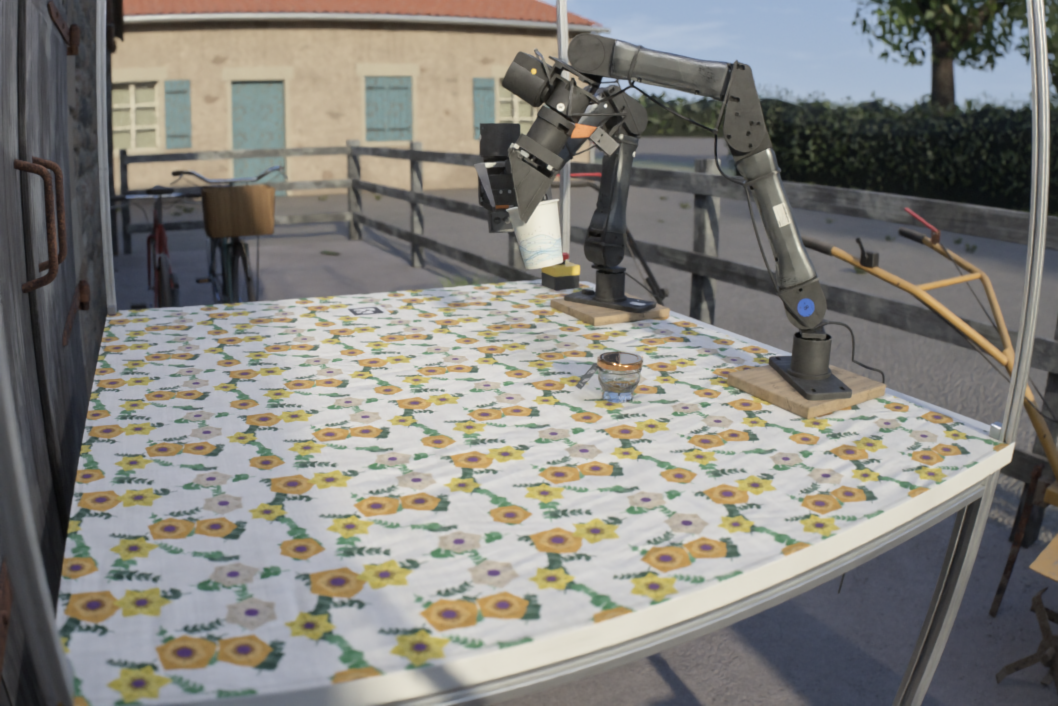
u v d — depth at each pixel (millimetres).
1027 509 1380
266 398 1117
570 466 856
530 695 1556
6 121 980
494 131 1384
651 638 596
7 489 423
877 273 1725
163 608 584
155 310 1677
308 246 8470
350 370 1247
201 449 928
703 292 3399
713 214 3362
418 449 927
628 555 651
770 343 4275
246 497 800
